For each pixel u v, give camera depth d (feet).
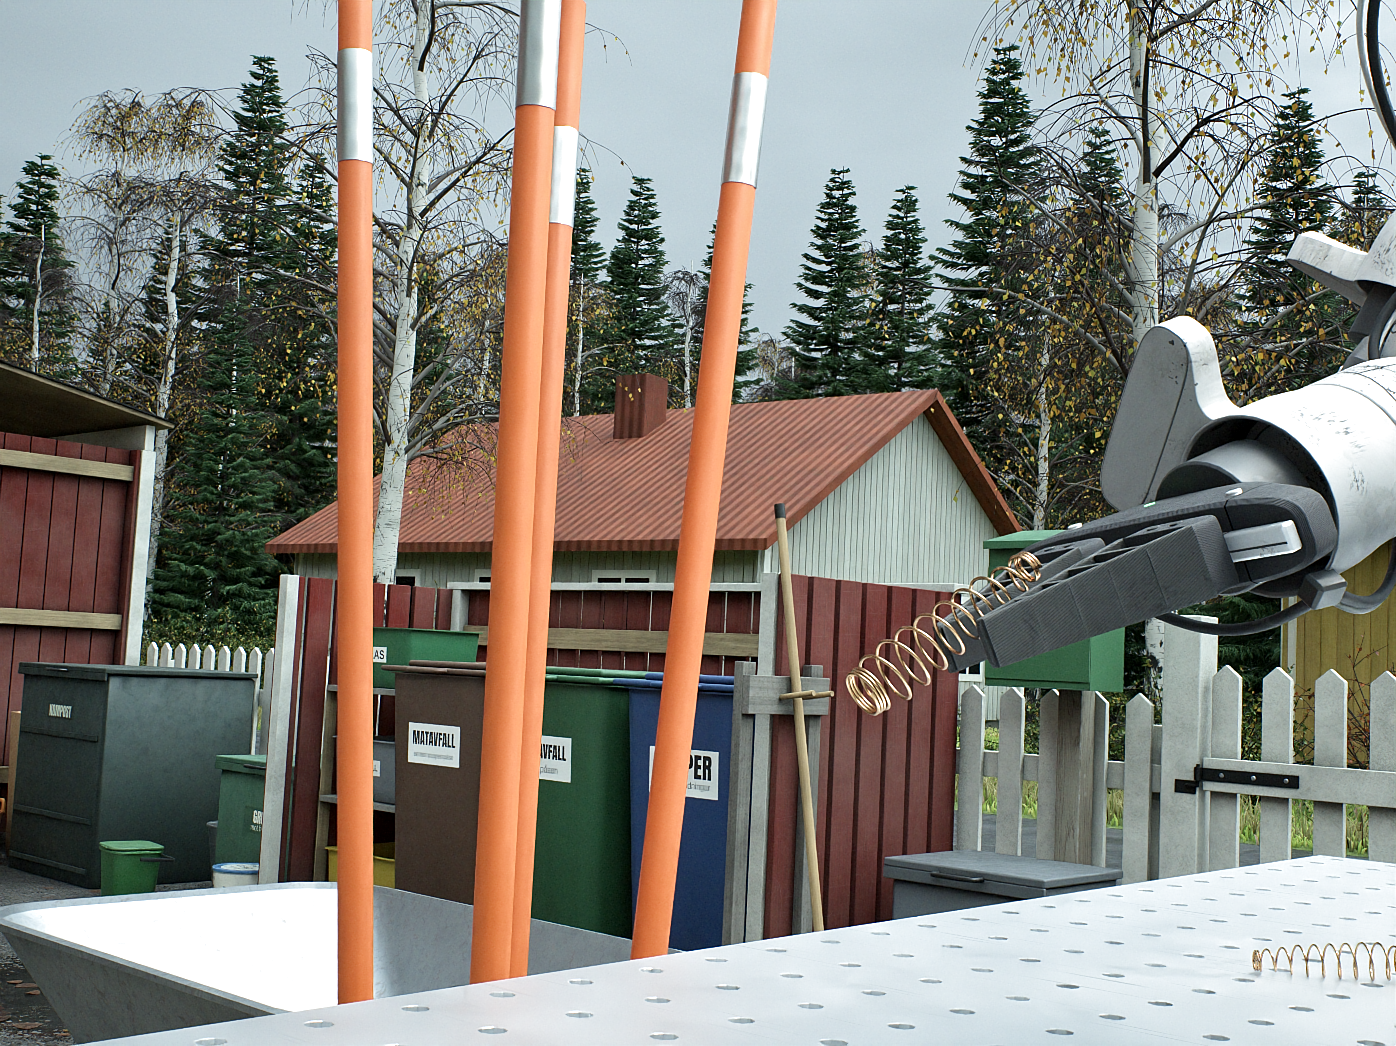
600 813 14.177
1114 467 2.228
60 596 23.947
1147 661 43.632
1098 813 13.562
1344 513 1.938
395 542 66.010
